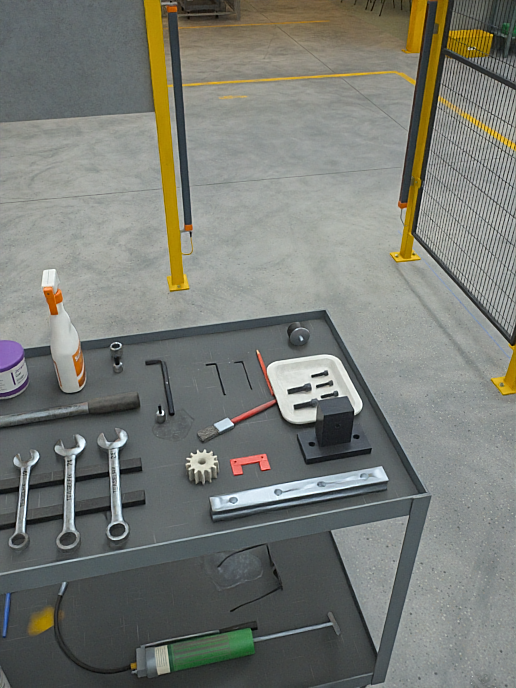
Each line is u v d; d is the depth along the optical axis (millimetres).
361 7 9631
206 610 1645
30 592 1687
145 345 1494
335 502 1123
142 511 1108
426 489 1114
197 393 1357
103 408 1286
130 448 1229
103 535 1068
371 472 1141
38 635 1593
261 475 1173
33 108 2612
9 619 1627
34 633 1597
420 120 3025
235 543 1067
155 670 1476
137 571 1737
